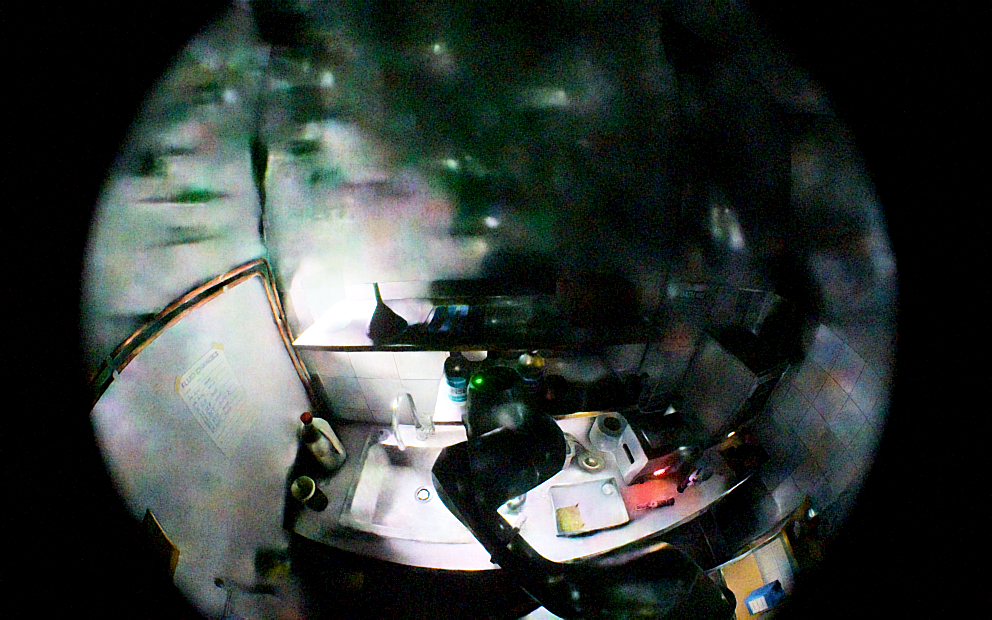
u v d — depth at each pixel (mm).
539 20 344
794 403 567
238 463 401
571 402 672
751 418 684
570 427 1013
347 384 910
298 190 556
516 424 280
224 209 393
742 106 367
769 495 525
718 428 694
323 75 381
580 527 594
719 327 866
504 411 292
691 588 68
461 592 831
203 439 294
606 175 592
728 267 726
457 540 577
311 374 886
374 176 572
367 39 342
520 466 242
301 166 521
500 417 302
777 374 549
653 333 537
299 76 358
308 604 329
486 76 453
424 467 991
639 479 675
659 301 787
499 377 324
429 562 500
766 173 496
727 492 530
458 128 528
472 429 355
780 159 432
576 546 537
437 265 707
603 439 855
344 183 570
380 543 533
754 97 311
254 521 359
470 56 418
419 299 738
